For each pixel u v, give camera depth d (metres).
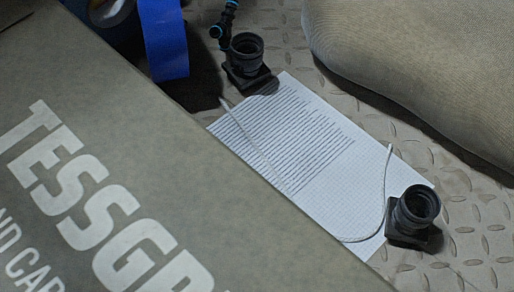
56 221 0.389
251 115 0.643
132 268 0.371
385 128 0.643
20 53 0.488
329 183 0.593
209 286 0.367
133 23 0.699
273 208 0.405
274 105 0.654
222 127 0.631
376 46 0.585
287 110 0.650
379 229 0.563
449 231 0.566
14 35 0.502
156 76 0.601
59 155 0.423
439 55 0.567
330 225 0.564
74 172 0.414
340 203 0.579
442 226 0.569
